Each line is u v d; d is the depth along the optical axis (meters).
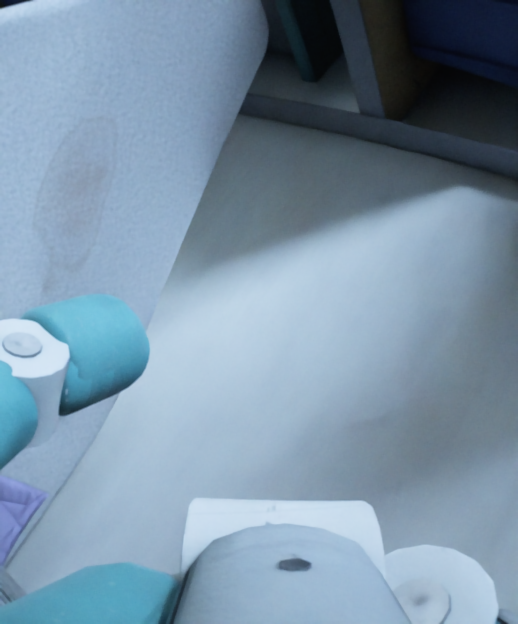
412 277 0.495
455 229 0.506
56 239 0.368
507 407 0.405
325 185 0.589
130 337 0.099
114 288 0.430
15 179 0.324
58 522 0.477
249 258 0.568
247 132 0.680
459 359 0.440
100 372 0.093
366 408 0.445
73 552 0.456
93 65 0.335
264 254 0.565
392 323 0.477
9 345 0.082
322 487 0.422
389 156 0.582
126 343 0.098
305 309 0.514
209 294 0.560
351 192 0.572
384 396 0.445
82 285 0.403
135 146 0.392
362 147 0.602
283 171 0.621
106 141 0.370
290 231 0.570
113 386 0.098
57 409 0.089
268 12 0.606
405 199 0.544
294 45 0.610
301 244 0.556
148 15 0.351
